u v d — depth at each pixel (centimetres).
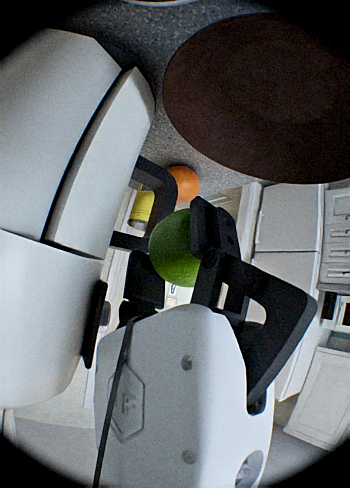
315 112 15.4
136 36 12.2
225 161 21.5
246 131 20.2
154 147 30.1
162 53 14.0
